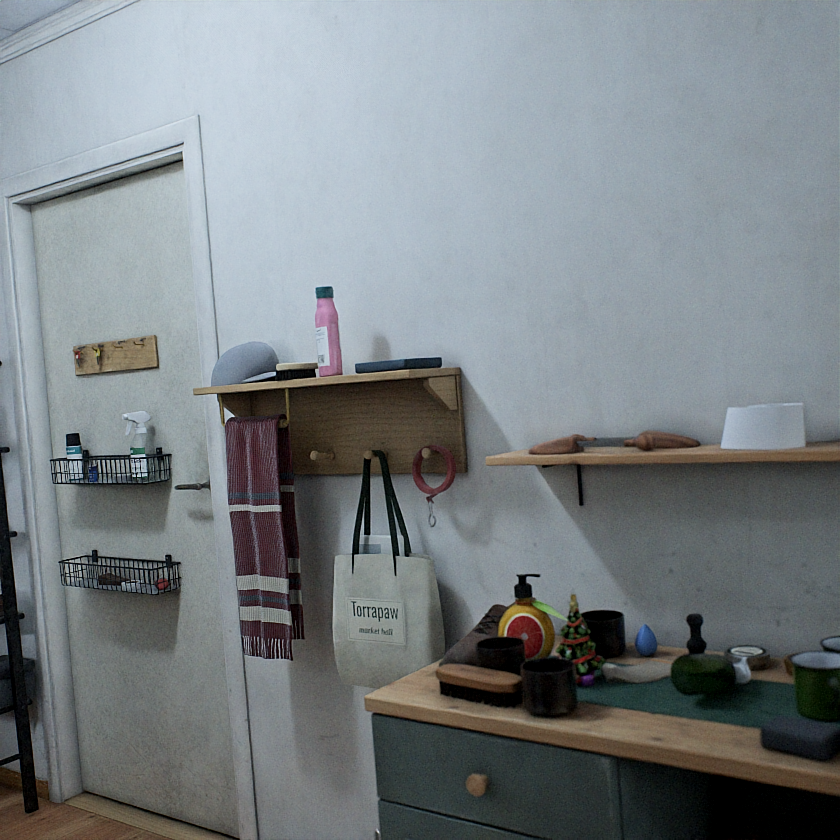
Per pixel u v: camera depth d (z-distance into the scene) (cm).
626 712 154.9
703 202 181.3
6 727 337.8
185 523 284.1
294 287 243.3
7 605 310.5
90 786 321.9
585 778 148.2
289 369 220.7
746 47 174.7
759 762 132.1
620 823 146.8
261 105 245.4
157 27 266.0
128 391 295.1
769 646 180.2
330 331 219.4
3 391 323.5
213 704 282.7
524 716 156.5
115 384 298.5
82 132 288.7
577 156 195.6
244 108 248.9
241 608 242.1
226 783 281.9
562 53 195.9
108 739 314.1
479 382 213.2
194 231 261.2
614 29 189.0
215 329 260.4
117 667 308.5
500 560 213.4
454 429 215.9
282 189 243.3
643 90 186.5
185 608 286.9
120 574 303.5
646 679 168.5
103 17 279.1
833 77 166.6
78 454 304.0
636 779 151.2
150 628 297.2
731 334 180.0
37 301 318.8
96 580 308.1
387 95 222.1
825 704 143.6
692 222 182.8
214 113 255.5
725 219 179.1
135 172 284.6
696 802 170.5
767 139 173.7
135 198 286.5
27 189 305.2
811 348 171.9
